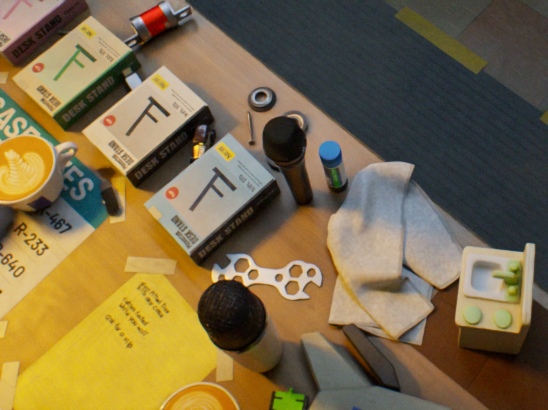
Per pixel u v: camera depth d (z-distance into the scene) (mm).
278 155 817
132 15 1118
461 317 788
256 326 717
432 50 2164
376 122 2049
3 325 889
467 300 797
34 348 875
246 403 839
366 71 2133
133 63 1054
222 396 785
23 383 855
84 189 976
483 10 2237
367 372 853
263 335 738
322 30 2210
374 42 2183
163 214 913
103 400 844
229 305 687
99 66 1025
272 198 960
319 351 839
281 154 814
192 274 915
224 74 1061
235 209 914
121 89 1052
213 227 903
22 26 1063
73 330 884
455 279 897
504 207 1915
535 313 881
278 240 935
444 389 841
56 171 934
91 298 903
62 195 972
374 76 2124
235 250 929
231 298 690
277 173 981
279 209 955
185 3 1127
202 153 975
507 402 832
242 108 1032
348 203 942
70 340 878
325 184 971
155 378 855
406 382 846
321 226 942
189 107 989
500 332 786
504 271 808
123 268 921
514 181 1951
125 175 942
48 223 953
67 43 1046
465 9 2241
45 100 1000
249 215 940
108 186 973
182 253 929
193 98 996
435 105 2072
